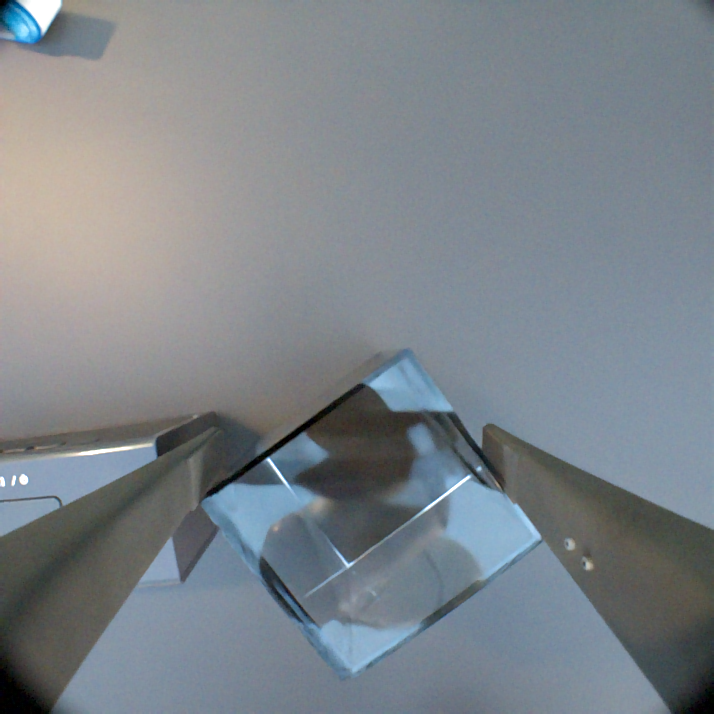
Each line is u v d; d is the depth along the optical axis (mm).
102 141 201
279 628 200
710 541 68
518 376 211
